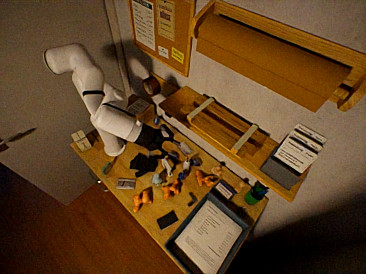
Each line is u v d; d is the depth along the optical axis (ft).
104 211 5.686
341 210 2.475
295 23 1.649
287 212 3.277
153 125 4.208
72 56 2.103
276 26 1.724
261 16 1.761
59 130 3.998
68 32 3.099
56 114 3.741
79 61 2.077
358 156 1.937
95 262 4.917
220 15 2.017
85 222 5.469
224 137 2.381
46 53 2.051
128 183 3.336
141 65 3.714
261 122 2.527
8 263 4.781
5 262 4.789
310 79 1.447
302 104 1.579
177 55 2.815
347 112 1.775
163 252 5.155
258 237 4.635
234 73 2.369
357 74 1.533
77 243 5.143
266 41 1.594
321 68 1.416
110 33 3.681
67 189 5.252
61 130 4.036
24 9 2.533
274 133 2.487
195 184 3.435
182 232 2.920
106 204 5.812
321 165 2.289
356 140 1.863
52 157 4.245
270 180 2.180
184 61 2.792
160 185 3.378
